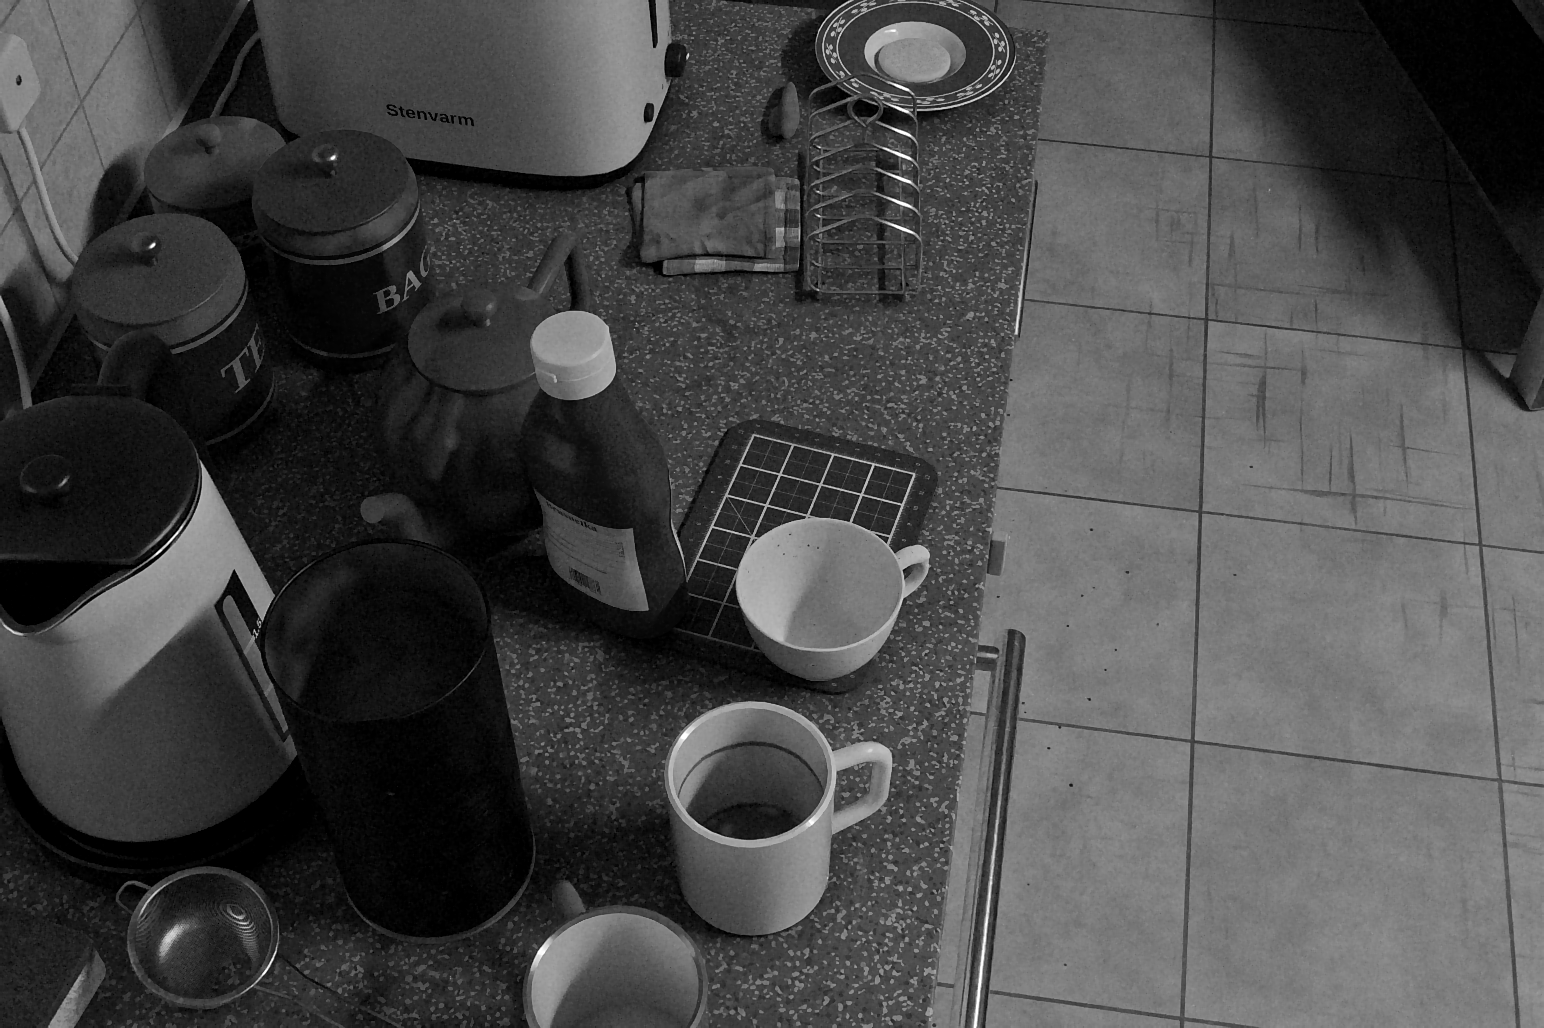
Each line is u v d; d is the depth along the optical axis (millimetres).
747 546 1142
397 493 1036
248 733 974
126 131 1328
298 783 1026
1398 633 2224
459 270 1299
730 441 1195
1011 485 2373
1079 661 2205
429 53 1274
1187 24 2956
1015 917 2002
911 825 1026
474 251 1311
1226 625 2235
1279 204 2693
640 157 1354
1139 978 1956
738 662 1090
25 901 1002
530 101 1288
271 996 967
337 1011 961
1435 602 2252
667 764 940
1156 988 1949
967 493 1171
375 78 1300
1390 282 2592
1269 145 2773
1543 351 2373
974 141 1378
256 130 1282
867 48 1424
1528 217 2431
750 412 1214
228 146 1266
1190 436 2420
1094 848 2052
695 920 992
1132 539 2317
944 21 1439
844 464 1182
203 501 906
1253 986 1948
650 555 1049
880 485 1171
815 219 1327
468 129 1316
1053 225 2669
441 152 1337
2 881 1009
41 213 1226
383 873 933
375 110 1322
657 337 1257
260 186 1178
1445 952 1969
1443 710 2156
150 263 1128
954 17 1441
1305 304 2567
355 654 947
